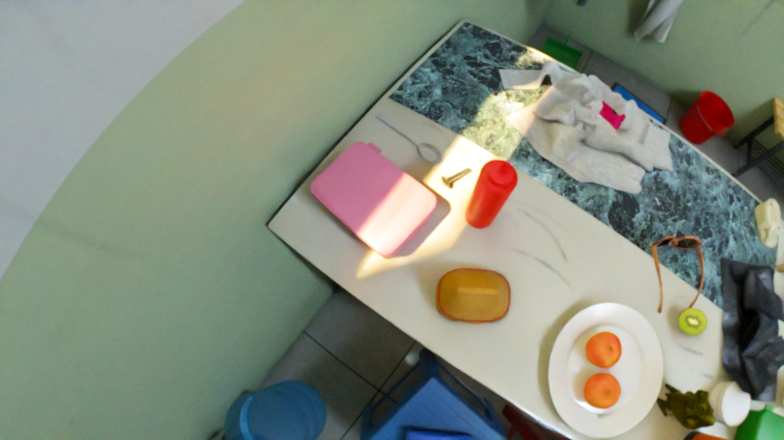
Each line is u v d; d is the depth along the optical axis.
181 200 0.398
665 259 0.528
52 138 0.204
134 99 0.264
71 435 0.352
